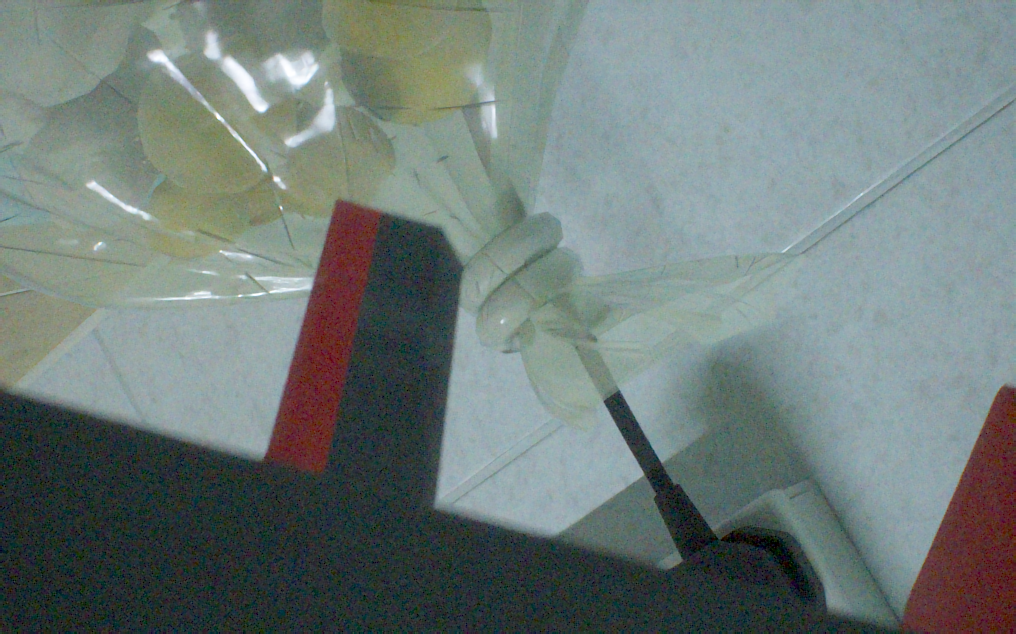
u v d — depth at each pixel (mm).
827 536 772
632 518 827
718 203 790
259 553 92
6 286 854
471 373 855
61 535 89
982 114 735
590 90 811
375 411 130
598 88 809
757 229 784
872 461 774
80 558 88
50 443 94
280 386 904
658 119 798
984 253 741
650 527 824
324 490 97
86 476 93
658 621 95
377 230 155
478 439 858
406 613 91
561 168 822
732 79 781
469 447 861
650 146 801
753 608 98
